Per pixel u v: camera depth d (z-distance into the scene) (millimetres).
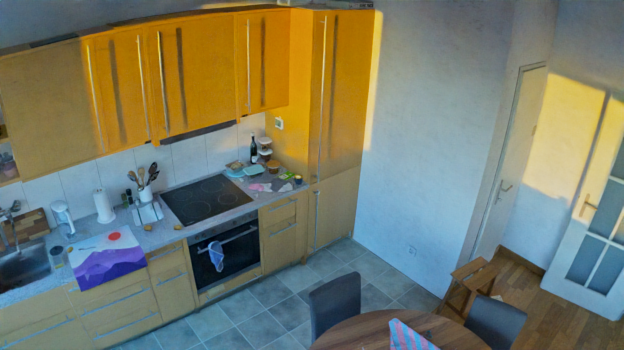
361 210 3806
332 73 2935
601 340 2686
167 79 2370
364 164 3592
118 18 2291
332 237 3771
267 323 3025
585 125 2799
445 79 2678
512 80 2427
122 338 2565
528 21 2305
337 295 2314
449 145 2817
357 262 3714
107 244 2407
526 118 2829
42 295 2014
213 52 2507
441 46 2616
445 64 2639
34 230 2344
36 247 2317
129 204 2834
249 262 3154
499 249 3835
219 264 2847
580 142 2877
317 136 3097
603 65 2521
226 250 3254
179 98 2480
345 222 3814
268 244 3218
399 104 3077
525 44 2390
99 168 2608
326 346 2001
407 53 2865
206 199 2944
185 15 2324
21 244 2285
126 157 2728
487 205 2970
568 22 2647
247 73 2748
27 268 2307
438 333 2071
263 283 3425
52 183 2386
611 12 2338
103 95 2125
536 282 3407
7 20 1800
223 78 2638
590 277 2933
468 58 2480
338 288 2310
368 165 3555
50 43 1788
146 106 2346
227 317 3052
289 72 2987
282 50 2862
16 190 2204
